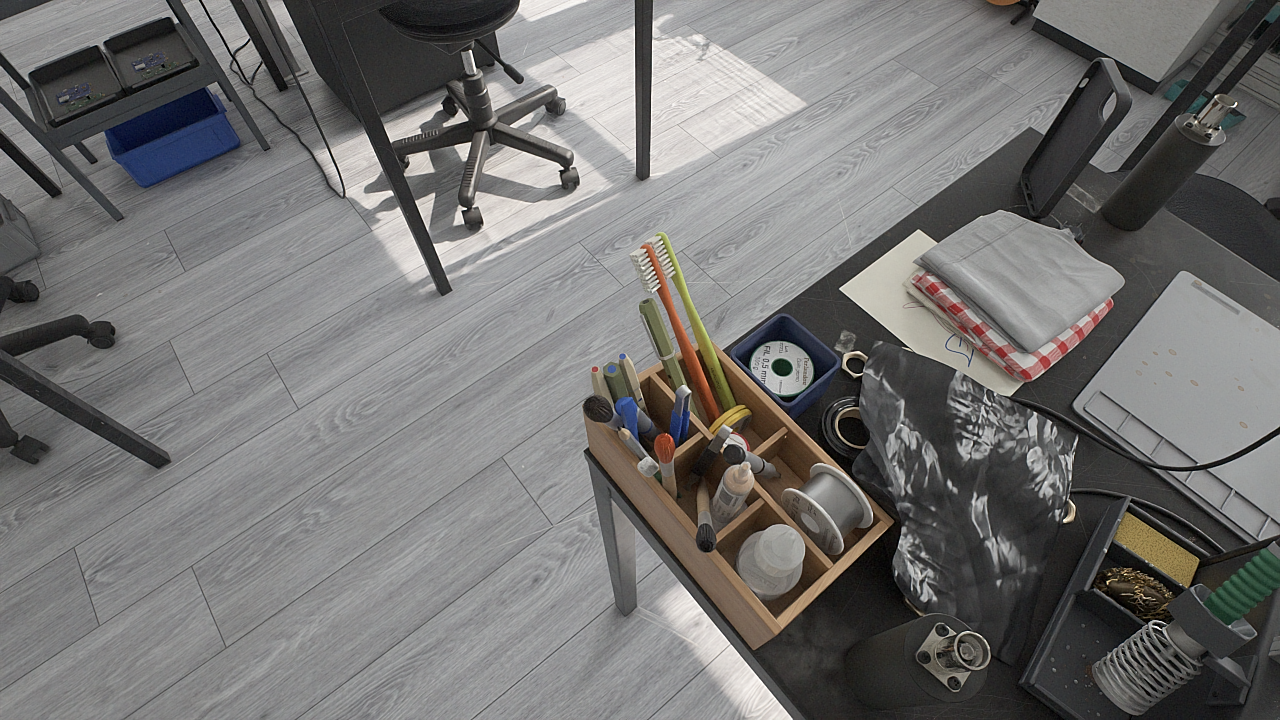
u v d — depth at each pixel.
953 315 0.571
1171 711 0.376
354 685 1.090
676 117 1.864
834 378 0.555
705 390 0.495
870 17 2.139
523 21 2.132
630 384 0.424
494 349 1.448
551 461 1.306
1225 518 0.483
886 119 1.859
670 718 1.063
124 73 1.582
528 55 2.029
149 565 1.196
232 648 1.120
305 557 1.205
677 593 1.169
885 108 1.885
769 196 1.694
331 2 0.914
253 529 1.233
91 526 1.235
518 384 1.400
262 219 1.665
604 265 1.573
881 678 0.369
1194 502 0.492
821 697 0.426
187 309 1.513
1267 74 1.870
